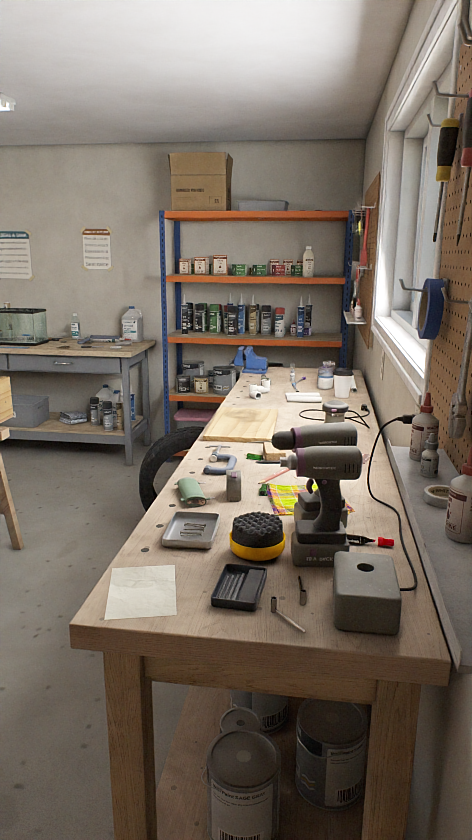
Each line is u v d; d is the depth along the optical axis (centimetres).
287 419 231.9
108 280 467.3
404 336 204.7
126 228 454.9
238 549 123.0
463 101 102.3
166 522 142.3
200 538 133.8
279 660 98.8
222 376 431.3
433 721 115.6
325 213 387.9
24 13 201.9
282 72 265.4
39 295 478.5
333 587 111.1
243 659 99.8
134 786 114.9
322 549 121.1
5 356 433.4
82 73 268.8
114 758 113.8
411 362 158.0
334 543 121.2
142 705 110.2
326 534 120.7
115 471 430.3
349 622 100.8
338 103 319.0
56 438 446.0
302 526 123.8
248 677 107.4
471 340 84.1
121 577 117.9
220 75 270.4
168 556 126.3
